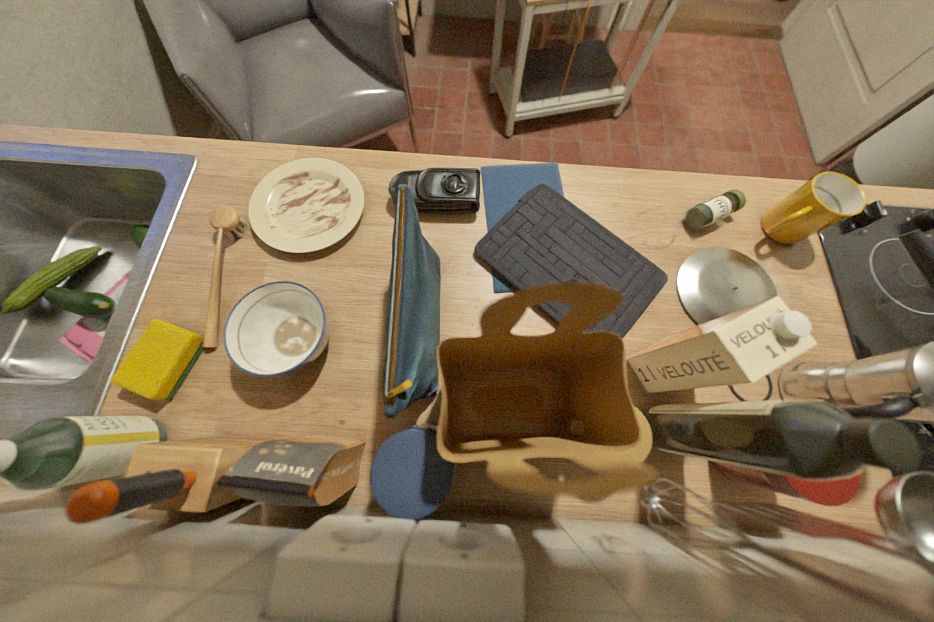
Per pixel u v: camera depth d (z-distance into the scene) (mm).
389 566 210
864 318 530
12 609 193
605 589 258
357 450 421
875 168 757
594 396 366
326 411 465
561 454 282
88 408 454
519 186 592
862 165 782
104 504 242
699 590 265
